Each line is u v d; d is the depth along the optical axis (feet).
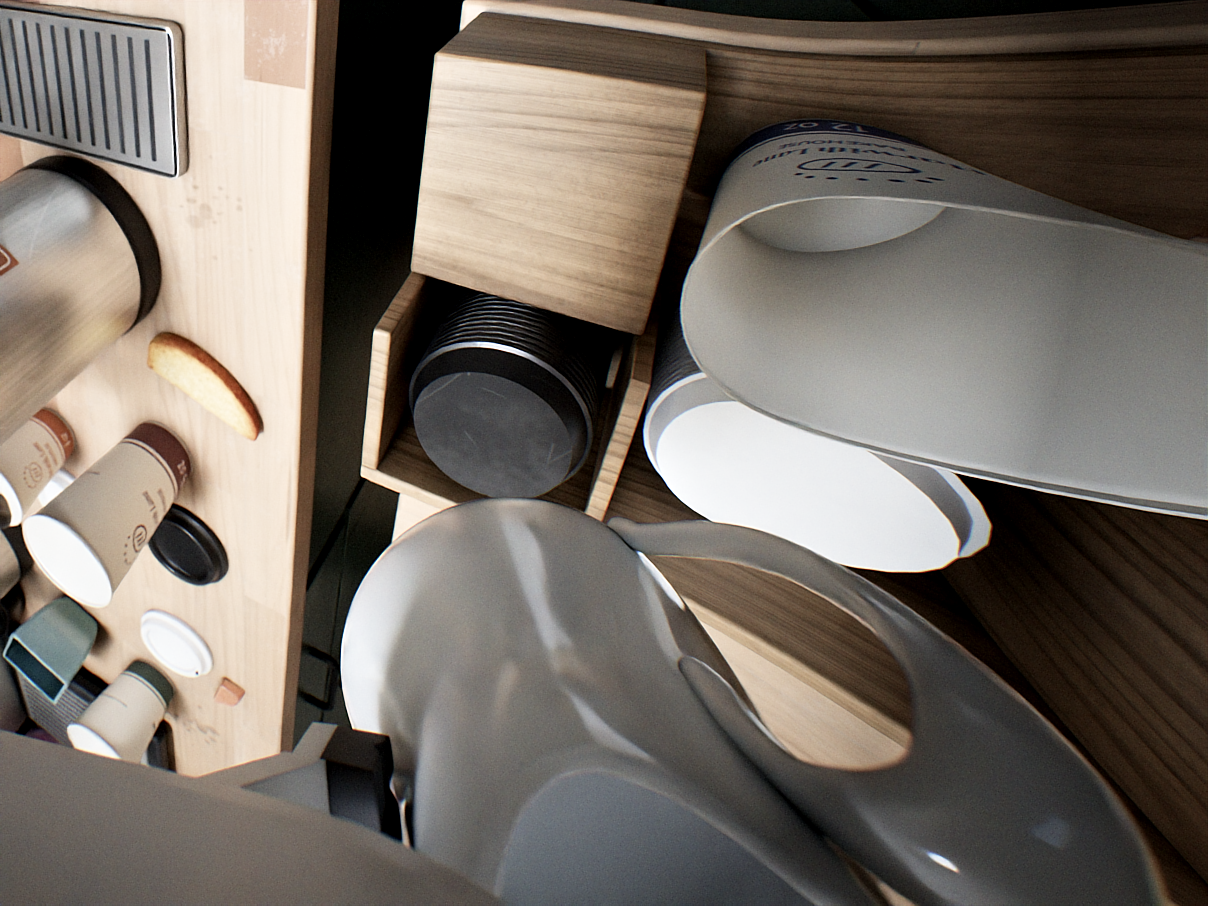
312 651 2.781
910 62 0.906
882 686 0.887
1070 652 0.884
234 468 2.022
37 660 2.879
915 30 0.963
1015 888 0.343
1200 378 0.744
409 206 2.572
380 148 2.138
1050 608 0.894
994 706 0.356
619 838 0.574
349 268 2.128
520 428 0.990
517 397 0.975
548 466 0.987
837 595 0.393
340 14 1.660
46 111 1.836
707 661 0.462
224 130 1.596
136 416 2.189
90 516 1.817
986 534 0.893
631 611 0.457
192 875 0.271
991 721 0.353
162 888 0.266
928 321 0.861
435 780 0.387
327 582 2.709
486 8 1.200
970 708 0.355
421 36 2.249
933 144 0.924
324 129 1.546
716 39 1.023
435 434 1.076
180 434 2.101
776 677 1.364
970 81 0.894
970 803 0.346
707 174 1.063
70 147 1.837
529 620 0.441
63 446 2.373
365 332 2.425
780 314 0.922
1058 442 0.749
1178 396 0.745
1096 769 0.886
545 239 1.022
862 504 0.892
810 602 0.940
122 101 1.677
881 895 0.375
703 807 0.347
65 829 0.293
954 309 0.859
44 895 0.268
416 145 2.476
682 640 0.460
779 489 0.929
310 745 0.413
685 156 0.878
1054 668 0.899
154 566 2.467
